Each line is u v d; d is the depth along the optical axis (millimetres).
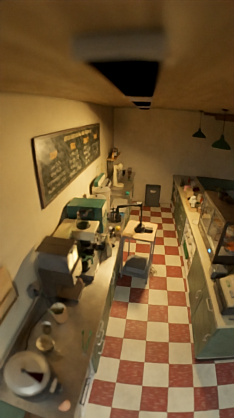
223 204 2251
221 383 1543
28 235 1552
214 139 4651
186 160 5079
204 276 2053
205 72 669
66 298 1768
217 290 1717
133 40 365
